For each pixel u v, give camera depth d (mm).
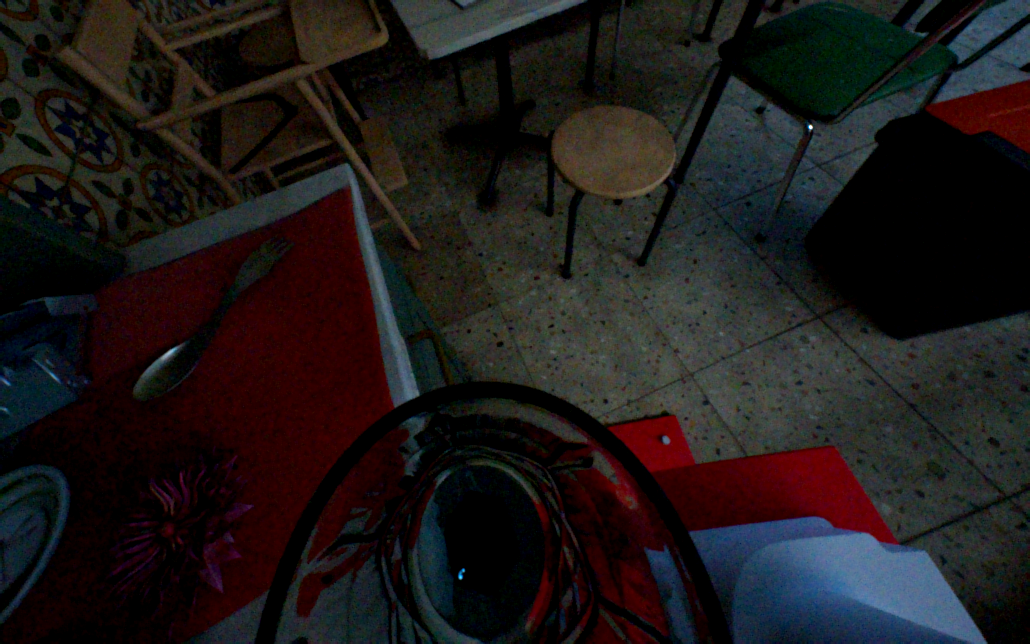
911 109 1477
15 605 268
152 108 1003
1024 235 769
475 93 1886
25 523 305
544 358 1179
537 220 1447
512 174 1582
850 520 348
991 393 1003
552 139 1052
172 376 354
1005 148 792
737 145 1500
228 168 1012
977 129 824
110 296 417
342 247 408
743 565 287
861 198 1045
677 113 1632
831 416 1010
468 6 931
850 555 284
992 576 849
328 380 335
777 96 1046
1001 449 947
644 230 1362
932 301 963
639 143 1001
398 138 1792
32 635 276
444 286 1356
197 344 369
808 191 1354
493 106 1817
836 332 1109
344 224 424
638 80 1773
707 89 1681
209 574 268
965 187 827
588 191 951
